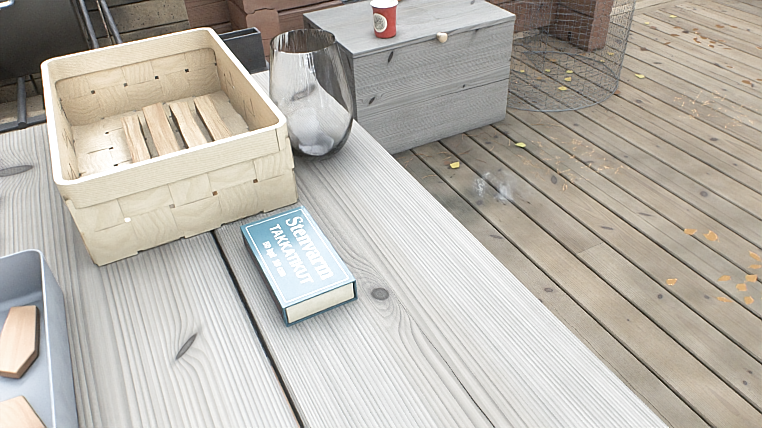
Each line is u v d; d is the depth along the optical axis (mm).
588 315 1502
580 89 2514
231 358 436
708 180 1953
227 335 454
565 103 2419
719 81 2529
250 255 519
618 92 2467
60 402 366
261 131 524
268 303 479
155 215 520
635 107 2370
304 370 425
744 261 1638
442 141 2213
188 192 523
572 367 418
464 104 2185
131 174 486
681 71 2620
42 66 662
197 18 2127
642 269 1633
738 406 1277
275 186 563
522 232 1774
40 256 467
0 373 421
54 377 372
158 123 677
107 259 520
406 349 437
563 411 390
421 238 537
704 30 2997
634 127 2245
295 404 405
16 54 908
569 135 2214
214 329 459
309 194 599
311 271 476
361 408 398
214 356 438
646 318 1487
